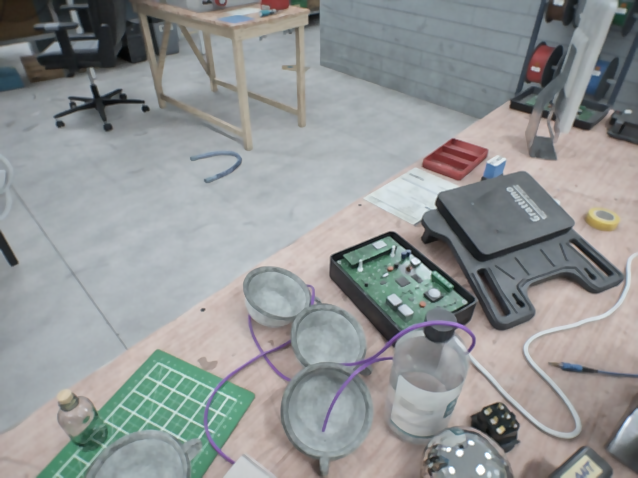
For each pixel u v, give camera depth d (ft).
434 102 11.939
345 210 3.162
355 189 8.423
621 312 2.400
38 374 5.124
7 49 16.002
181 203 8.000
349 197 8.199
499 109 4.697
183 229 7.380
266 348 2.195
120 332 5.633
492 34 10.001
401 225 3.023
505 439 1.763
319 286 2.546
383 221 3.058
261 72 13.954
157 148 9.727
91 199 8.086
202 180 8.648
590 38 3.167
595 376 2.076
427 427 1.703
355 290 2.347
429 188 3.401
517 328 2.307
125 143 9.915
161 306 5.997
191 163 9.192
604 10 3.004
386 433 1.850
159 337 2.243
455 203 2.659
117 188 8.394
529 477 1.710
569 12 8.102
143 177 8.726
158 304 6.026
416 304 2.264
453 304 2.266
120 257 6.799
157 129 10.516
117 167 9.040
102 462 1.566
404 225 3.023
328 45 13.913
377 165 9.180
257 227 7.439
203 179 8.679
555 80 3.685
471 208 2.647
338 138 10.186
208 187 8.443
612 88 8.712
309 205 7.978
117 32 9.661
